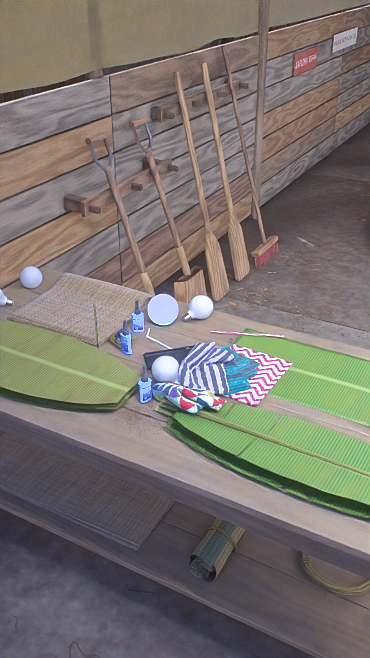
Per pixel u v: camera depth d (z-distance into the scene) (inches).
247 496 56.76
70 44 104.61
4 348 74.67
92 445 62.65
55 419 66.08
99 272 127.32
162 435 63.85
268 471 58.77
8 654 74.17
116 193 113.64
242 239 155.92
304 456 58.93
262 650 74.49
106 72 134.94
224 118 159.07
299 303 146.43
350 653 65.11
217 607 69.88
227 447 59.50
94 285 88.76
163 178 140.19
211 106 141.24
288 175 210.37
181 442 62.95
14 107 96.52
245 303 146.46
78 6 103.71
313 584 72.18
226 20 148.40
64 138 108.25
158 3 123.34
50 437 67.52
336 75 228.76
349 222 188.95
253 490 57.38
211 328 81.63
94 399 66.48
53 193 109.20
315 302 146.82
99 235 124.25
